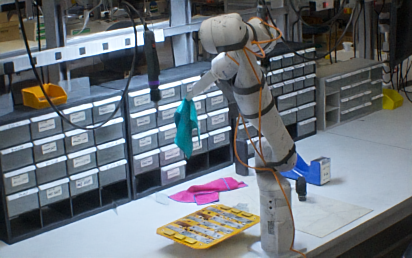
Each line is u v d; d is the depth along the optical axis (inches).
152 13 305.15
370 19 150.96
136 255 90.08
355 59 147.35
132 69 88.30
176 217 100.83
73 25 270.07
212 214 94.88
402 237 140.47
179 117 96.85
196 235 89.13
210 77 91.38
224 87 91.69
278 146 82.93
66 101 98.84
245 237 93.51
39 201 96.40
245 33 75.84
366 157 120.11
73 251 91.88
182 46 118.45
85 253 91.20
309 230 94.09
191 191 108.22
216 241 87.38
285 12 132.58
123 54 240.67
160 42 435.77
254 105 79.58
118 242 93.93
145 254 90.24
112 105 102.06
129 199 106.70
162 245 92.50
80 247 92.94
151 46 85.70
